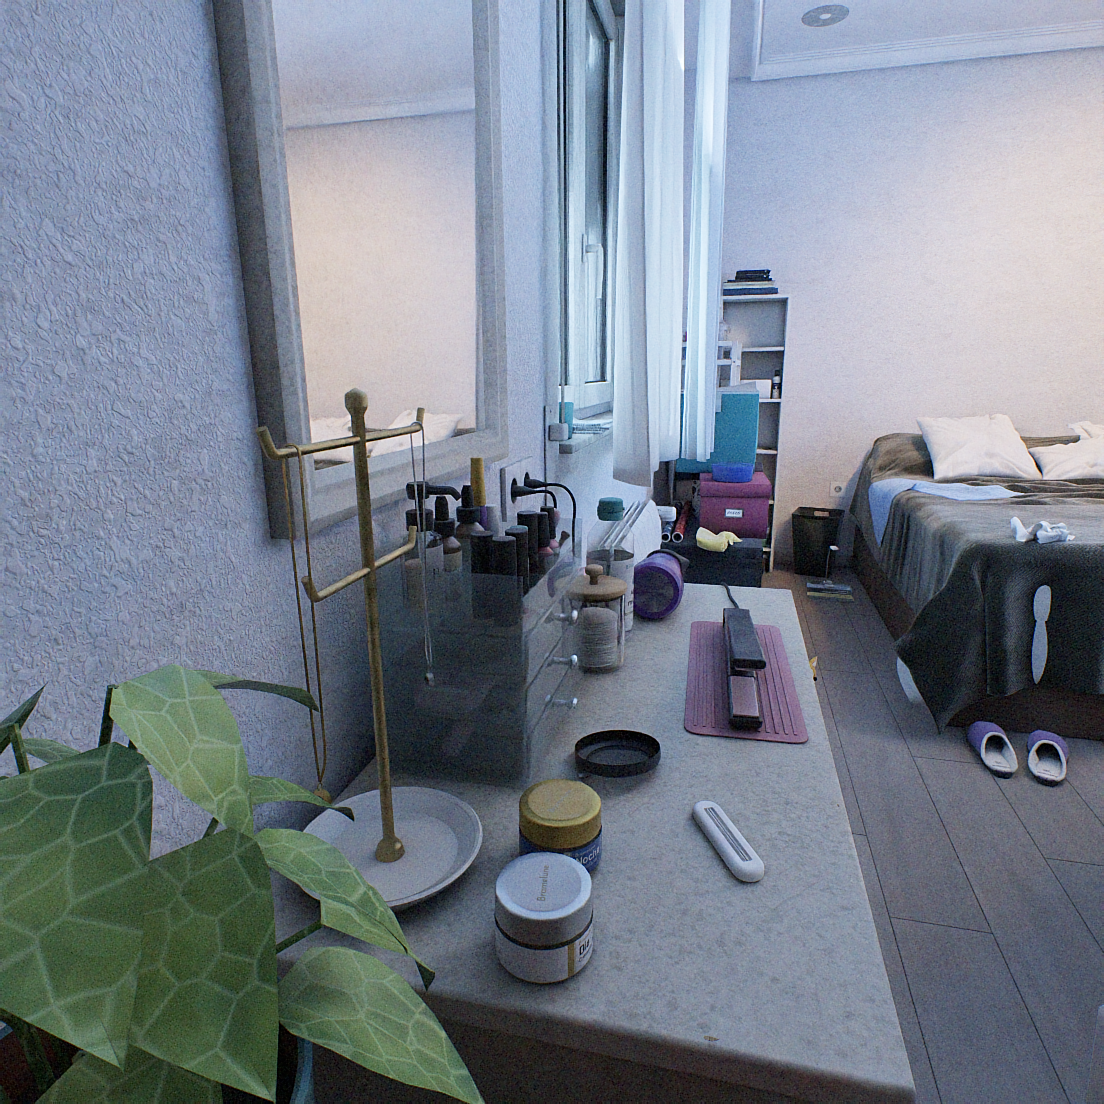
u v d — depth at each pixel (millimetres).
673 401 1714
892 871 1609
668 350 1666
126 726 197
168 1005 175
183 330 437
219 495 476
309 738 596
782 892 489
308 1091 252
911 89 3464
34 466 348
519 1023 404
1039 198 3445
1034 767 1980
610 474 2023
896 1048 376
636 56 1176
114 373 390
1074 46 3235
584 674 842
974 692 2160
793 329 3849
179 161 427
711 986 415
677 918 466
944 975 1333
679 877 504
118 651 403
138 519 411
